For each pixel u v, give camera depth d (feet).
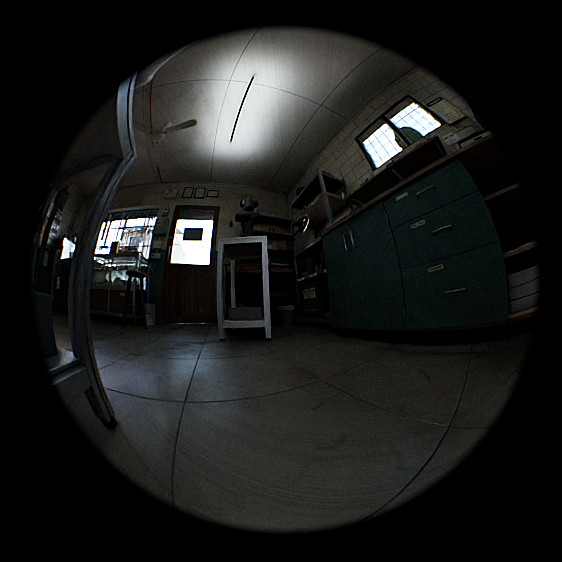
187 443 0.432
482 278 0.818
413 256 1.827
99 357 0.956
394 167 2.812
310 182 5.514
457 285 1.181
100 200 0.399
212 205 8.448
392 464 0.220
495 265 0.613
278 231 9.955
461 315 1.087
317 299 5.361
